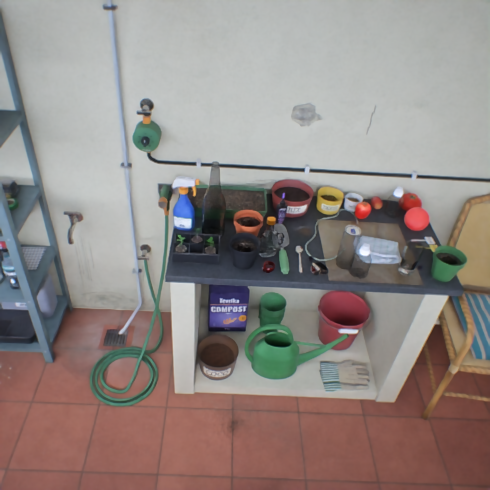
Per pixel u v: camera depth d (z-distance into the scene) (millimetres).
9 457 1913
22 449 1941
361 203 1910
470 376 2356
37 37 1633
